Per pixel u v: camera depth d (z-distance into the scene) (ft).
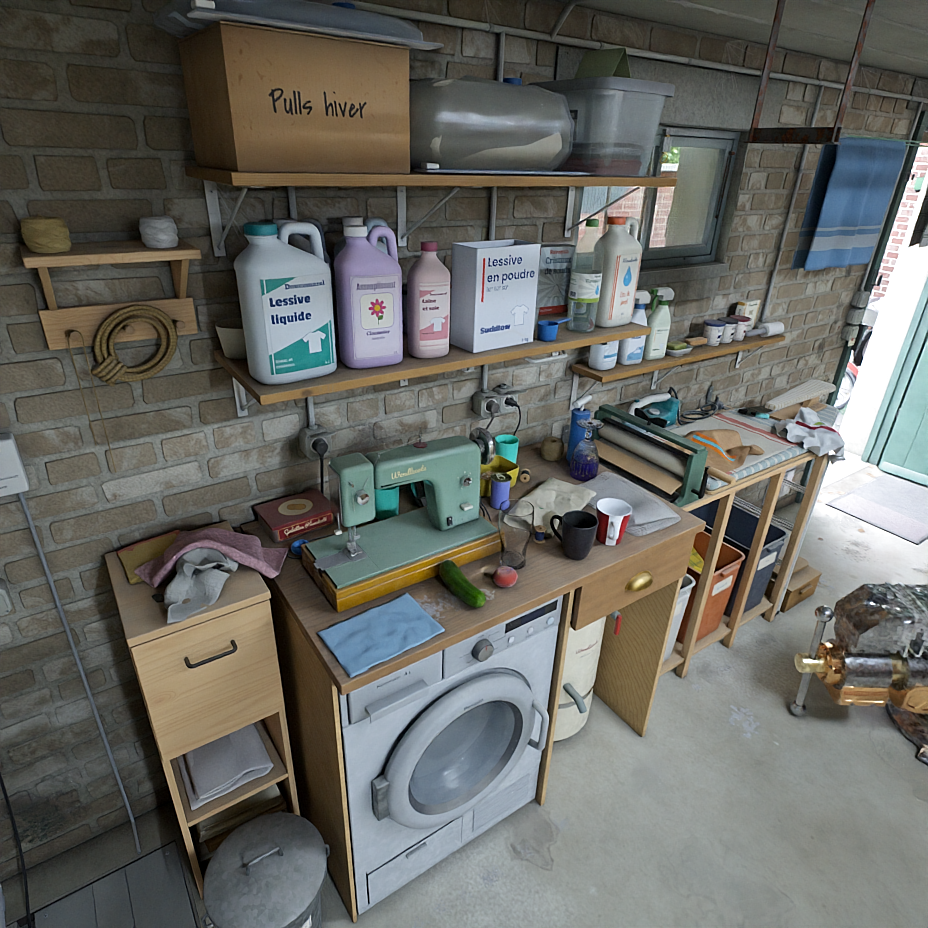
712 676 7.844
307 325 3.885
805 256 5.559
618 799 6.298
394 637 4.125
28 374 4.038
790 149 7.623
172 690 4.253
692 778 6.539
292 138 3.369
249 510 5.352
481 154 4.135
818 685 7.765
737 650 8.276
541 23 5.102
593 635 6.196
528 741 5.356
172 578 4.475
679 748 6.868
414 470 4.471
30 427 4.177
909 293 12.421
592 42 5.363
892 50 6.719
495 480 5.552
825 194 5.108
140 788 5.862
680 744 6.915
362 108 3.520
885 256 22.664
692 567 7.826
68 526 4.553
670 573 5.674
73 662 4.990
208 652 4.297
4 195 3.632
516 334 4.894
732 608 8.305
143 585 4.394
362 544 4.732
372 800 4.658
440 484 4.676
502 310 4.709
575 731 6.802
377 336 4.207
